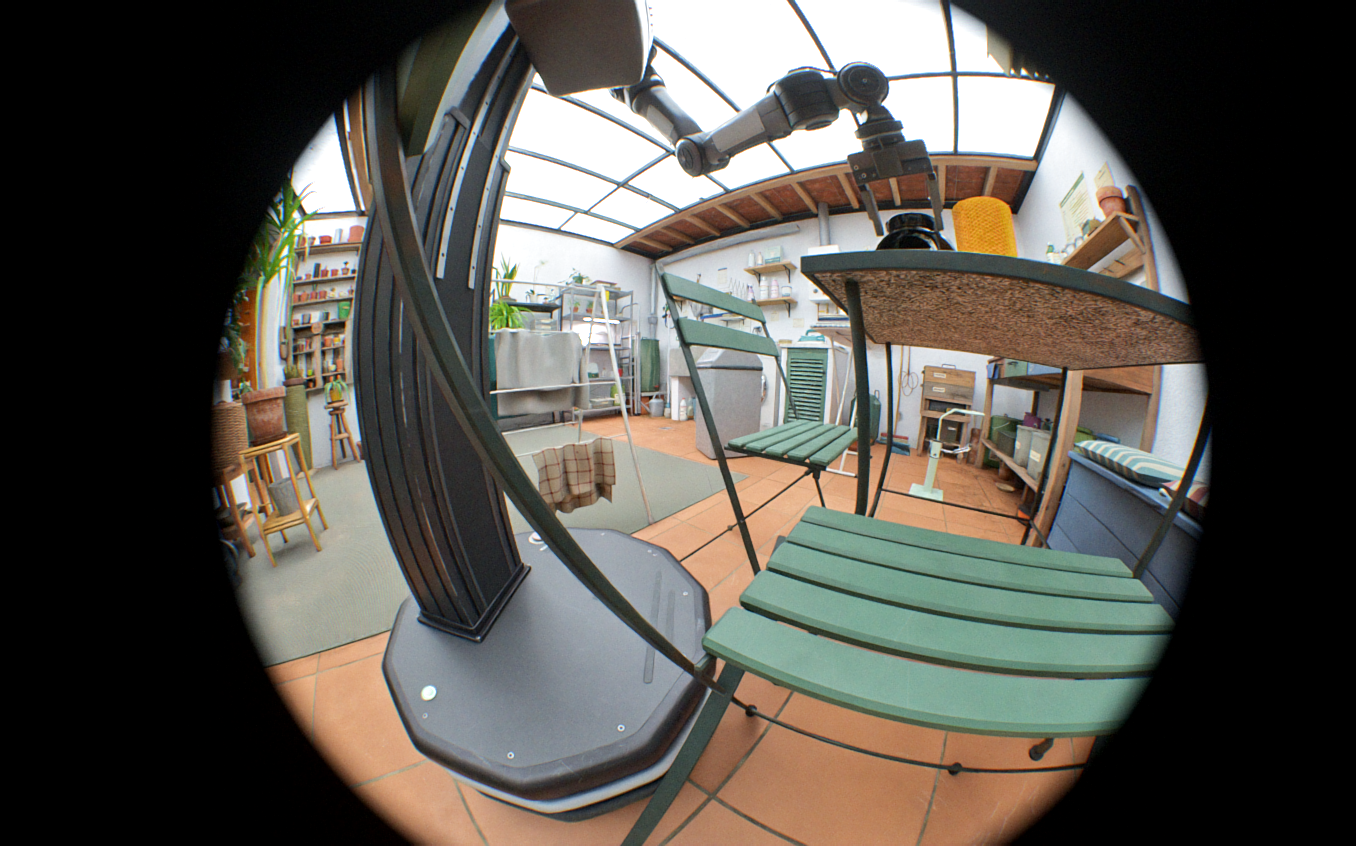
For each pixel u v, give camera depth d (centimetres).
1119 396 46.4
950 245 25.1
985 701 6.0
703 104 108.5
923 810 13.3
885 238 31.5
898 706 7.5
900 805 15.8
